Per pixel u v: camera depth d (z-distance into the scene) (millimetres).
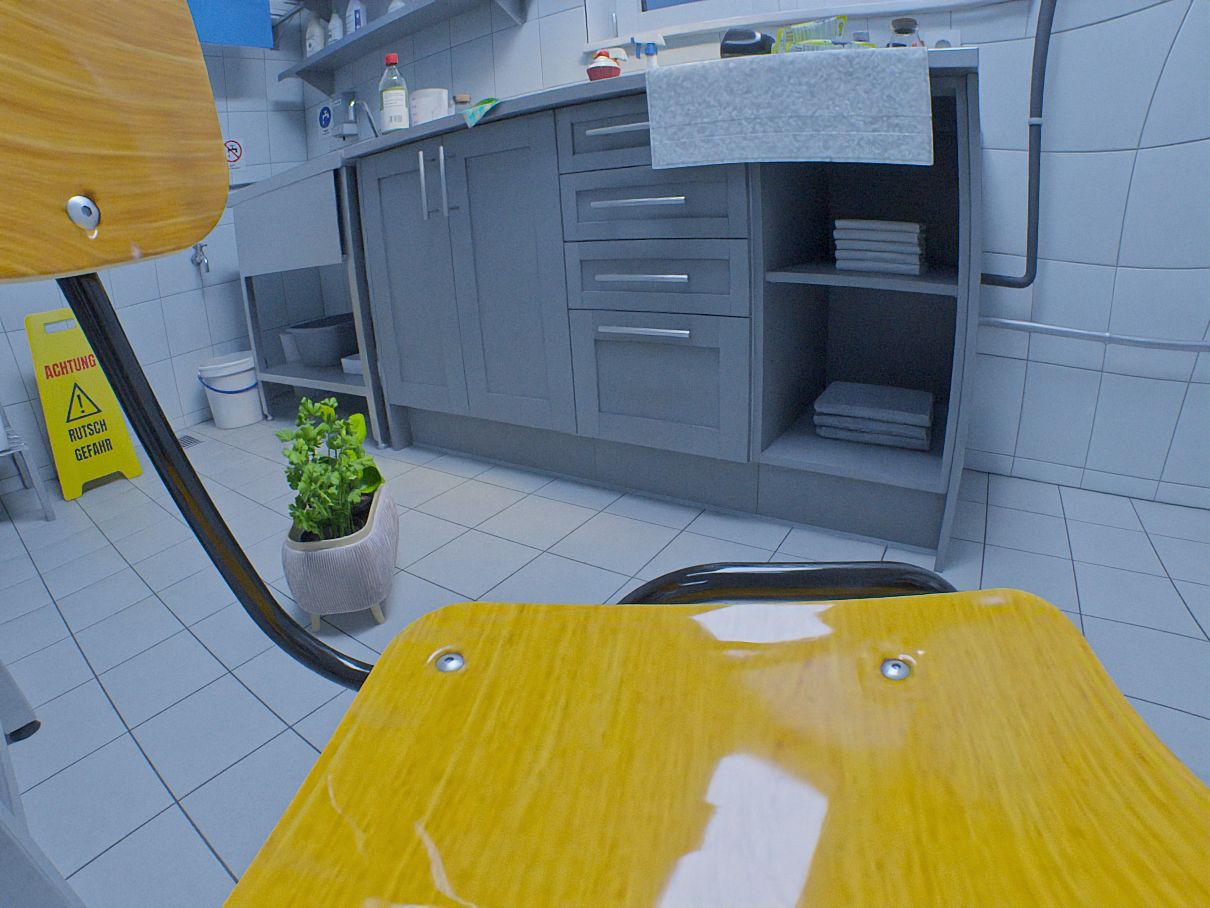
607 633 282
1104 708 192
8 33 161
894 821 172
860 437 1222
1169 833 150
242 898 158
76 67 176
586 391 1376
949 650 241
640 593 303
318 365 2180
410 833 189
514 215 1334
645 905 159
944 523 1017
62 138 170
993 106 1128
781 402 1281
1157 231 1023
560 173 1224
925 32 1147
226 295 2365
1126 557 985
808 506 1236
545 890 167
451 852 182
